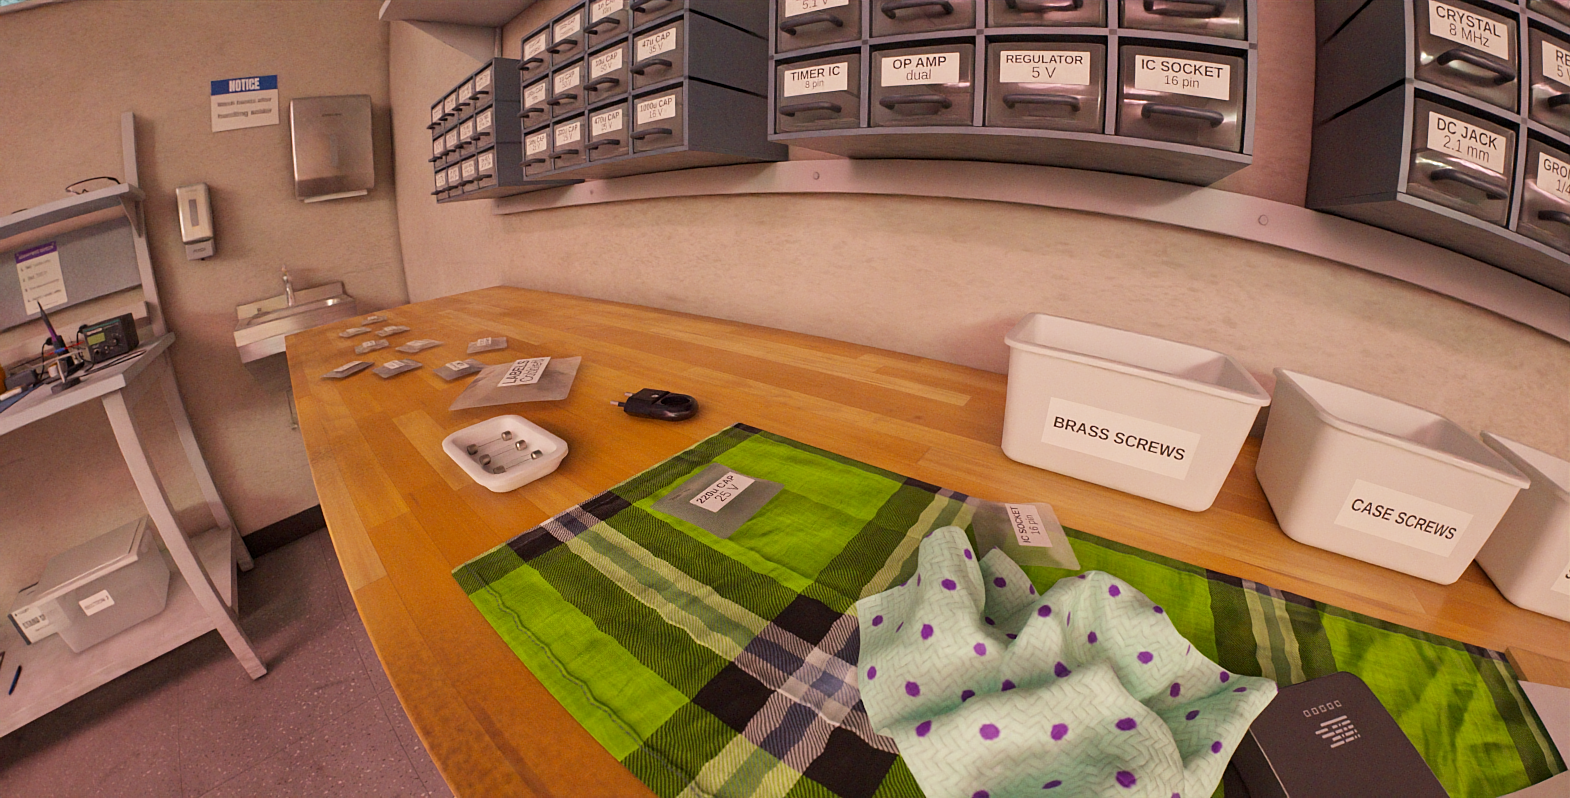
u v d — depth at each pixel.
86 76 0.427
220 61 0.784
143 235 0.733
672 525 0.232
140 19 0.501
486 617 0.167
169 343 0.843
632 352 0.507
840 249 0.525
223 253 1.003
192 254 0.870
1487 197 0.092
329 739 0.751
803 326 0.587
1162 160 0.237
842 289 0.540
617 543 0.217
